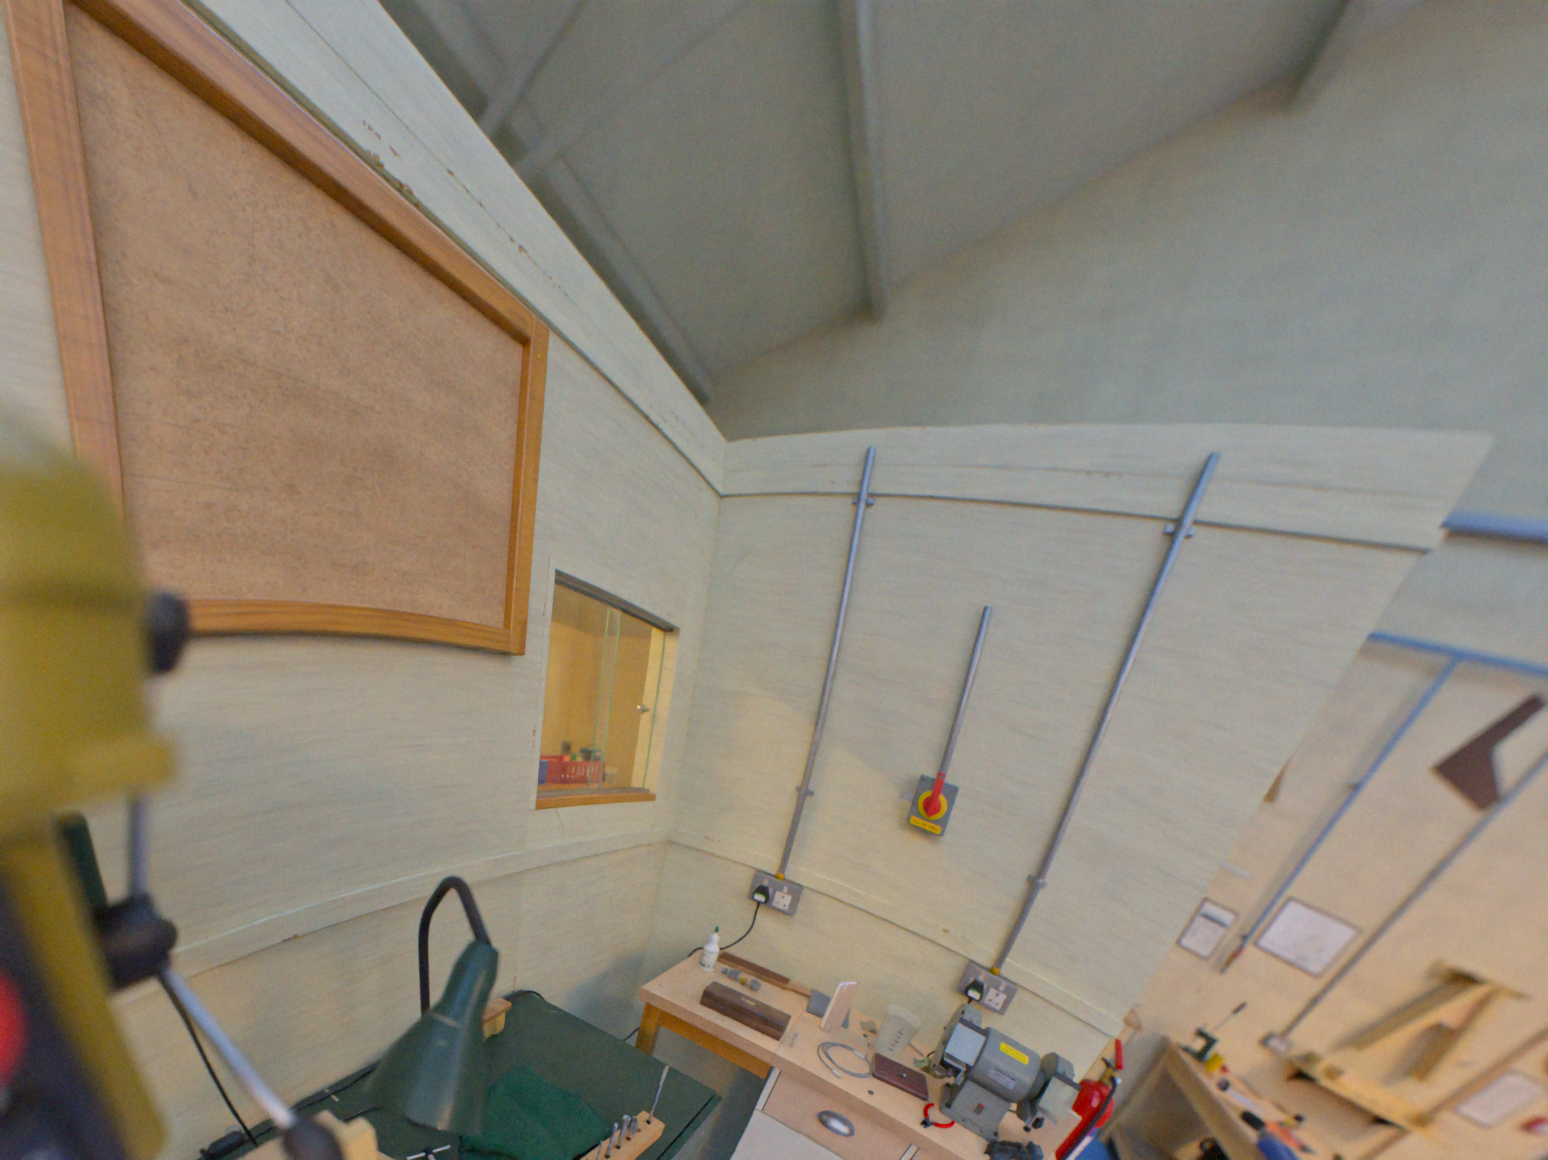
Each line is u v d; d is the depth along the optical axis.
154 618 0.125
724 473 0.768
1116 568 0.402
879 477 0.580
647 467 0.642
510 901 1.091
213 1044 0.227
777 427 1.647
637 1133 0.845
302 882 0.705
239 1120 0.560
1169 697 0.444
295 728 0.567
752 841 1.312
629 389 0.493
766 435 1.714
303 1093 0.908
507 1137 0.798
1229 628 0.324
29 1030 0.098
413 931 0.927
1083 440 0.323
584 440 0.531
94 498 0.058
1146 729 0.501
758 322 1.197
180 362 0.203
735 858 1.364
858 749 0.985
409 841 0.814
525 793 0.954
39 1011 0.099
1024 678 0.630
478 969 0.459
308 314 0.227
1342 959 0.951
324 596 0.471
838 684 0.931
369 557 0.473
